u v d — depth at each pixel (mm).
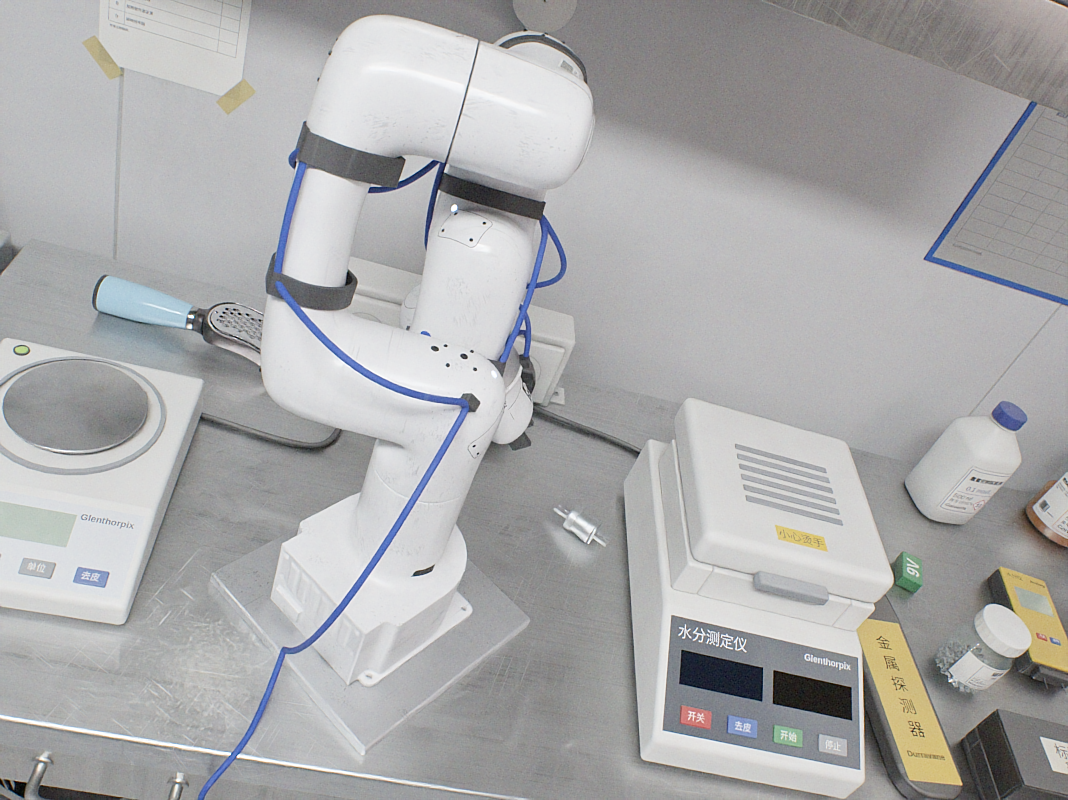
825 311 1159
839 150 1017
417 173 645
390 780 696
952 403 1260
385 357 610
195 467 861
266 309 602
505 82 549
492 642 805
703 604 821
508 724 764
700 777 785
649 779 767
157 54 942
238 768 681
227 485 857
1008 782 832
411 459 648
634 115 990
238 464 880
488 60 550
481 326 691
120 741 656
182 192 1046
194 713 685
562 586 897
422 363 616
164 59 945
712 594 822
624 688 829
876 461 1243
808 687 810
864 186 1046
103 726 656
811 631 839
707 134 1004
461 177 678
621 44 940
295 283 573
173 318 961
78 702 663
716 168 1031
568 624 864
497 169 576
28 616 699
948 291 1140
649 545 885
